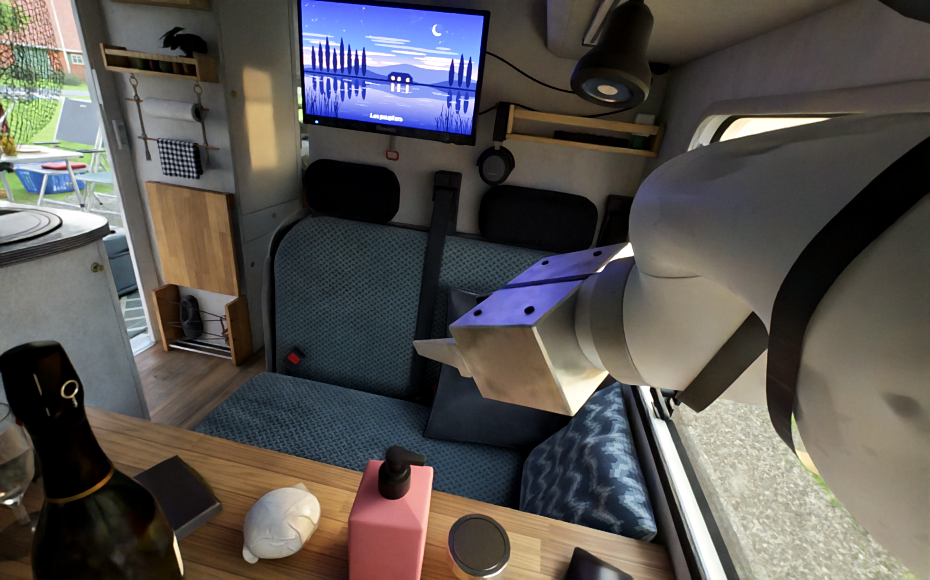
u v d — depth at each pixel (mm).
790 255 94
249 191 1918
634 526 553
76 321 1167
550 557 510
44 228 1120
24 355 273
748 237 106
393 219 1183
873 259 78
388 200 1073
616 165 1018
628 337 203
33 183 4214
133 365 1407
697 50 682
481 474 948
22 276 1025
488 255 1050
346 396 1140
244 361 2105
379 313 1149
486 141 1053
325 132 1121
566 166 1040
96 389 1260
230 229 1852
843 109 362
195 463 577
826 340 88
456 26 906
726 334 166
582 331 234
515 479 946
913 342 74
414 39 931
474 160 1076
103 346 1262
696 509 541
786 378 105
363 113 1015
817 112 398
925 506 82
